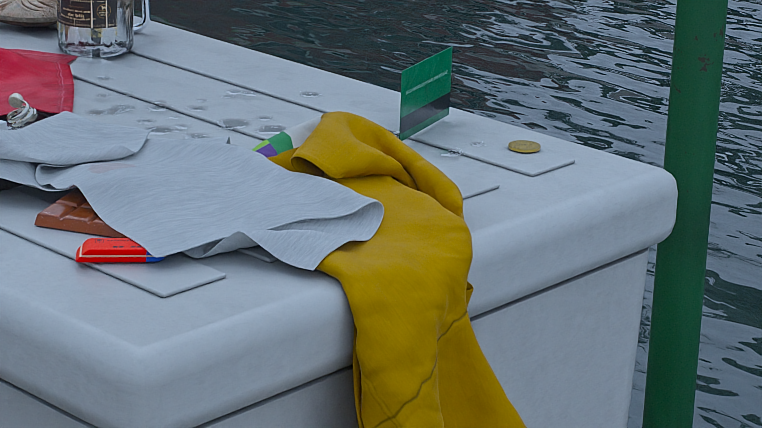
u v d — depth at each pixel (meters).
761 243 4.207
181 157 1.297
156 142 1.320
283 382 1.120
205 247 1.183
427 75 1.428
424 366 1.159
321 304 1.132
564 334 1.344
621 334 1.400
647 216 1.361
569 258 1.302
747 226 4.309
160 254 1.149
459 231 1.223
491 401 1.209
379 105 1.498
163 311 1.098
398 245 1.201
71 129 1.336
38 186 1.241
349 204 1.225
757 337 3.705
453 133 1.435
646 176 1.369
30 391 1.108
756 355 3.622
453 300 1.202
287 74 1.574
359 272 1.152
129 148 1.313
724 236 4.241
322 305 1.132
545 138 1.442
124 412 1.046
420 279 1.179
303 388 1.151
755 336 3.710
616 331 1.394
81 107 1.465
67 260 1.168
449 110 1.503
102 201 1.214
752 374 3.538
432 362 1.166
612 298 1.378
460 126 1.453
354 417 1.195
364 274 1.153
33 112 1.405
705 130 2.795
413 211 1.237
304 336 1.121
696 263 2.865
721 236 4.241
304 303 1.125
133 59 1.613
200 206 1.222
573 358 1.362
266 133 1.418
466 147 1.403
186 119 1.455
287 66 1.609
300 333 1.118
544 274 1.285
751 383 3.500
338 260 1.154
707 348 3.646
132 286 1.132
